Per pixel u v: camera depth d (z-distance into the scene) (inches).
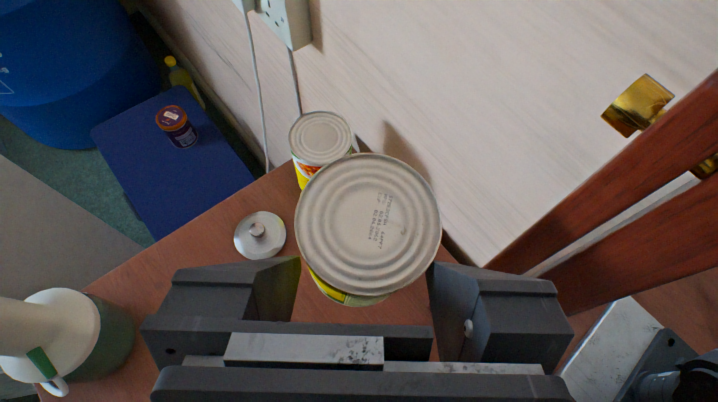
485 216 16.76
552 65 9.87
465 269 6.18
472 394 3.52
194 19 40.72
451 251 21.86
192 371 3.58
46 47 43.62
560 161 11.53
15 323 12.11
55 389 14.59
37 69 44.78
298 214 7.72
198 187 48.81
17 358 13.38
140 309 18.10
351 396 3.50
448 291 6.28
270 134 43.46
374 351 3.85
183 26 48.17
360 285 7.39
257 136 51.00
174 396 3.50
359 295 7.44
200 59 52.11
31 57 43.41
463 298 5.37
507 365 4.03
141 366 17.11
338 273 7.44
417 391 3.53
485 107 12.79
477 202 16.63
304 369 3.65
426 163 18.27
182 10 43.02
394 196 8.02
